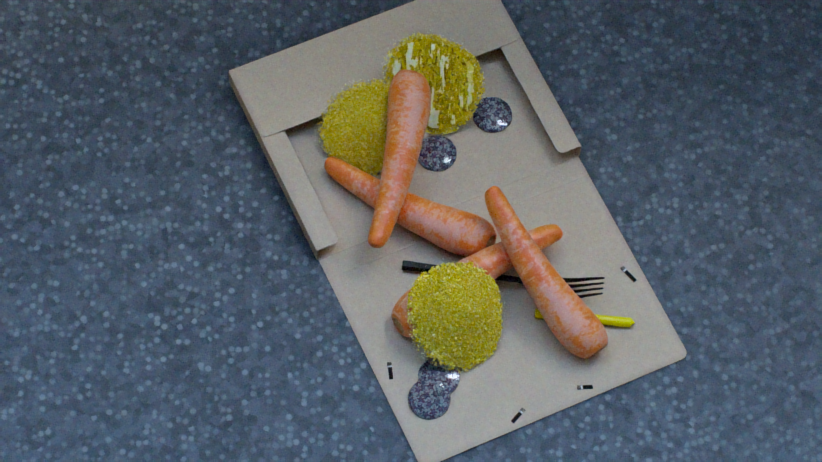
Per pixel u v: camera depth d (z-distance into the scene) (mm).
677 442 2165
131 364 2181
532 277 2173
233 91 2311
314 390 2176
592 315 2175
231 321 2203
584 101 2319
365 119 2259
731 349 2208
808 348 2211
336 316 2209
